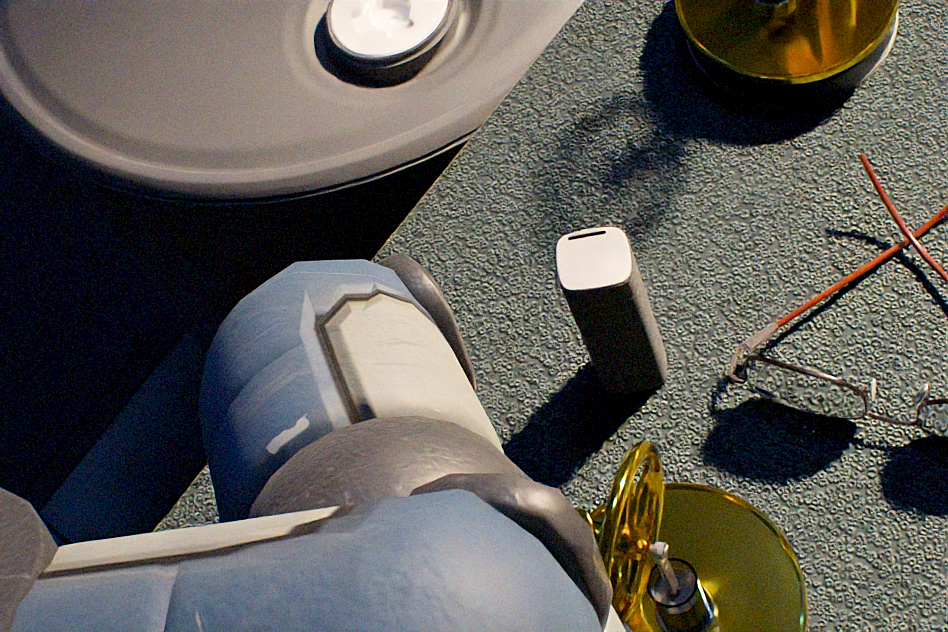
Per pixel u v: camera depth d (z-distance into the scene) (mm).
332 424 87
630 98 700
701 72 697
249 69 856
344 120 823
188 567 60
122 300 1717
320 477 81
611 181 683
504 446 640
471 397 93
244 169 831
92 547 65
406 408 88
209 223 886
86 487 1628
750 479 607
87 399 1671
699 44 674
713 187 669
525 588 57
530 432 640
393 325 96
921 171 647
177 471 1609
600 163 689
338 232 873
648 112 694
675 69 701
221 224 883
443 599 56
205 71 864
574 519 63
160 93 865
